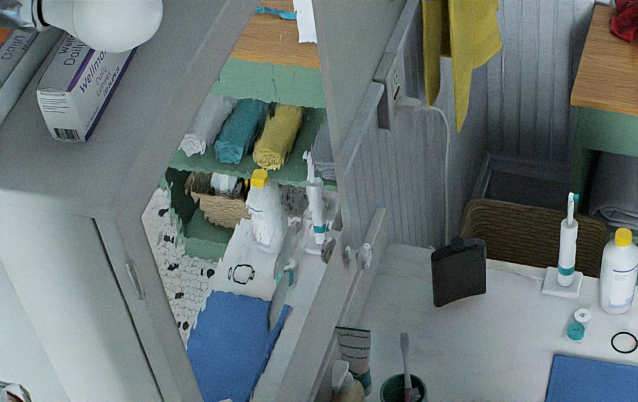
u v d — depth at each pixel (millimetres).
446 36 2208
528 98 2901
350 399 1858
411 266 2127
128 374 1039
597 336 2028
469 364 2006
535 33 2729
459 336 2039
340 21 1690
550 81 2837
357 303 2020
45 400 1063
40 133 883
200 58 931
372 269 2075
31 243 907
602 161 2845
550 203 3175
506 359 2009
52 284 948
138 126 880
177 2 963
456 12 1992
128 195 860
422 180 2414
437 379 1992
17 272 947
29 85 916
